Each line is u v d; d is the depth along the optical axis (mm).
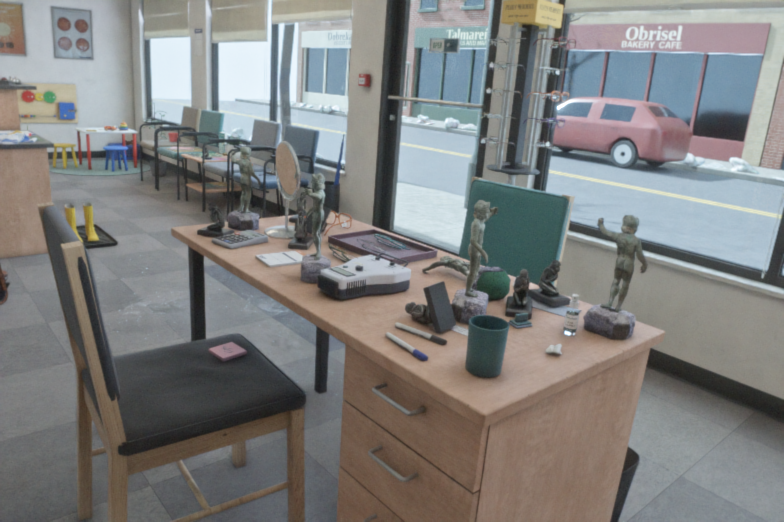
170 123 6680
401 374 1098
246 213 1950
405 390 1128
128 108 8184
